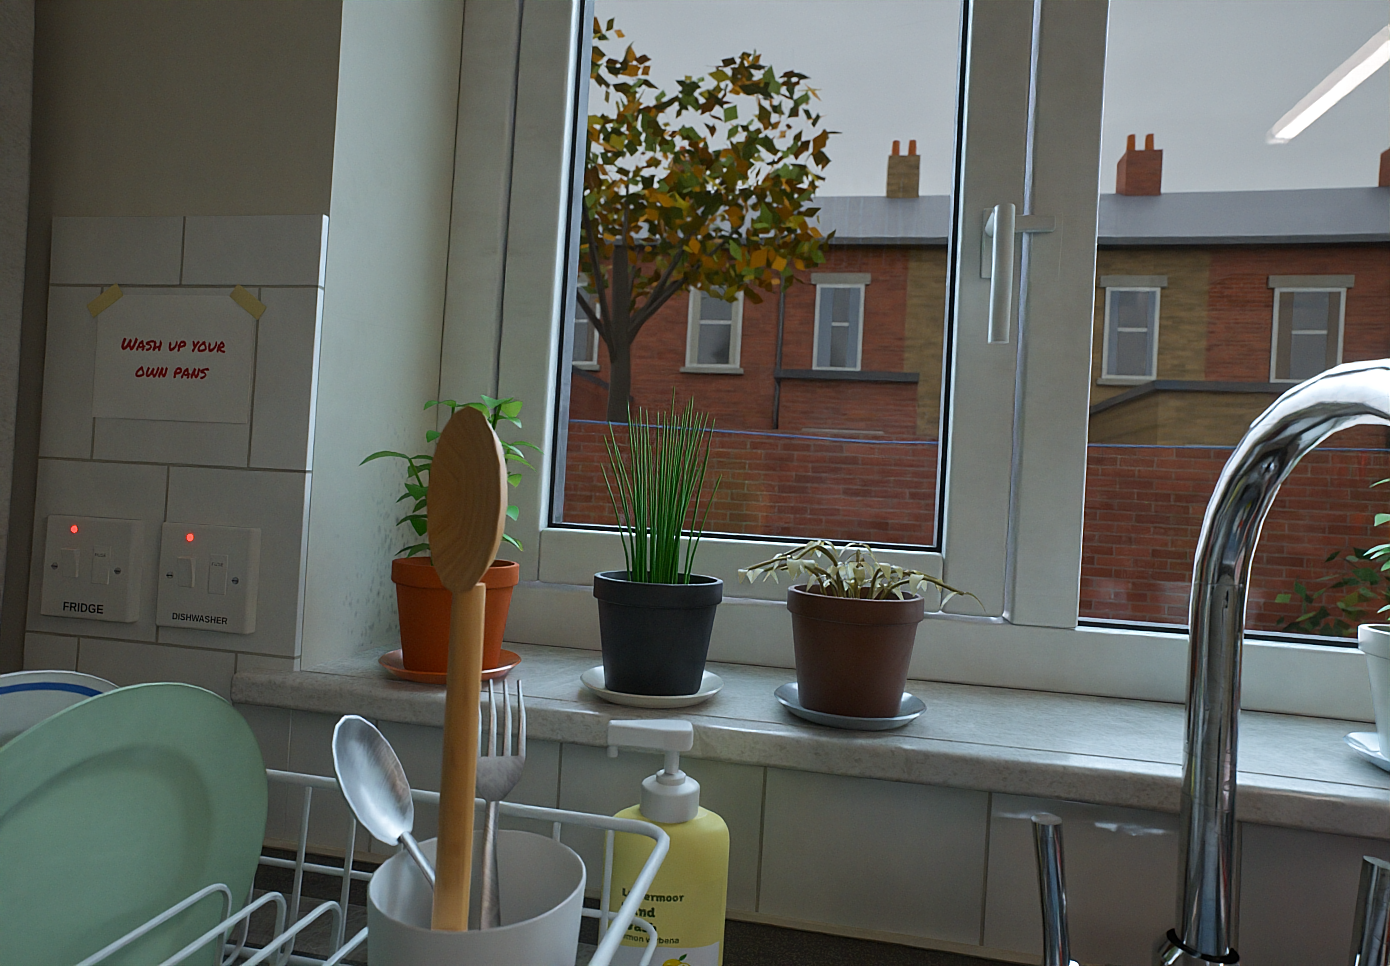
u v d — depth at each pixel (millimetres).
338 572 645
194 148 633
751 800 531
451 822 280
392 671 580
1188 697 379
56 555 629
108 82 649
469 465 291
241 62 626
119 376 631
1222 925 366
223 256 617
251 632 602
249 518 608
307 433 600
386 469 705
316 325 601
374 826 314
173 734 350
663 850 367
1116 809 488
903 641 531
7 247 617
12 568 657
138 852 347
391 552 720
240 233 614
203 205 631
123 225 635
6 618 657
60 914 315
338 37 611
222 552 601
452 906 280
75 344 641
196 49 634
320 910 344
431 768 575
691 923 415
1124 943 486
